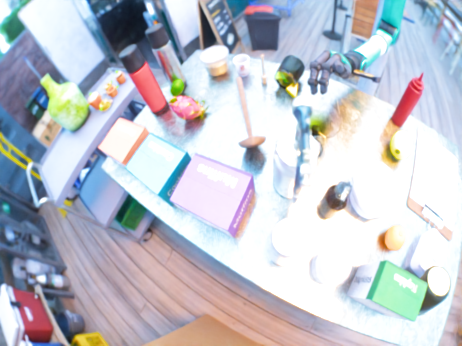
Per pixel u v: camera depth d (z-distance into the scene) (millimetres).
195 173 467
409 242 349
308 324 952
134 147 566
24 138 1432
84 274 1359
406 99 412
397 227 340
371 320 300
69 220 1659
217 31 1703
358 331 298
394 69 1715
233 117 634
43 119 1392
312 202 464
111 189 1067
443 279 203
